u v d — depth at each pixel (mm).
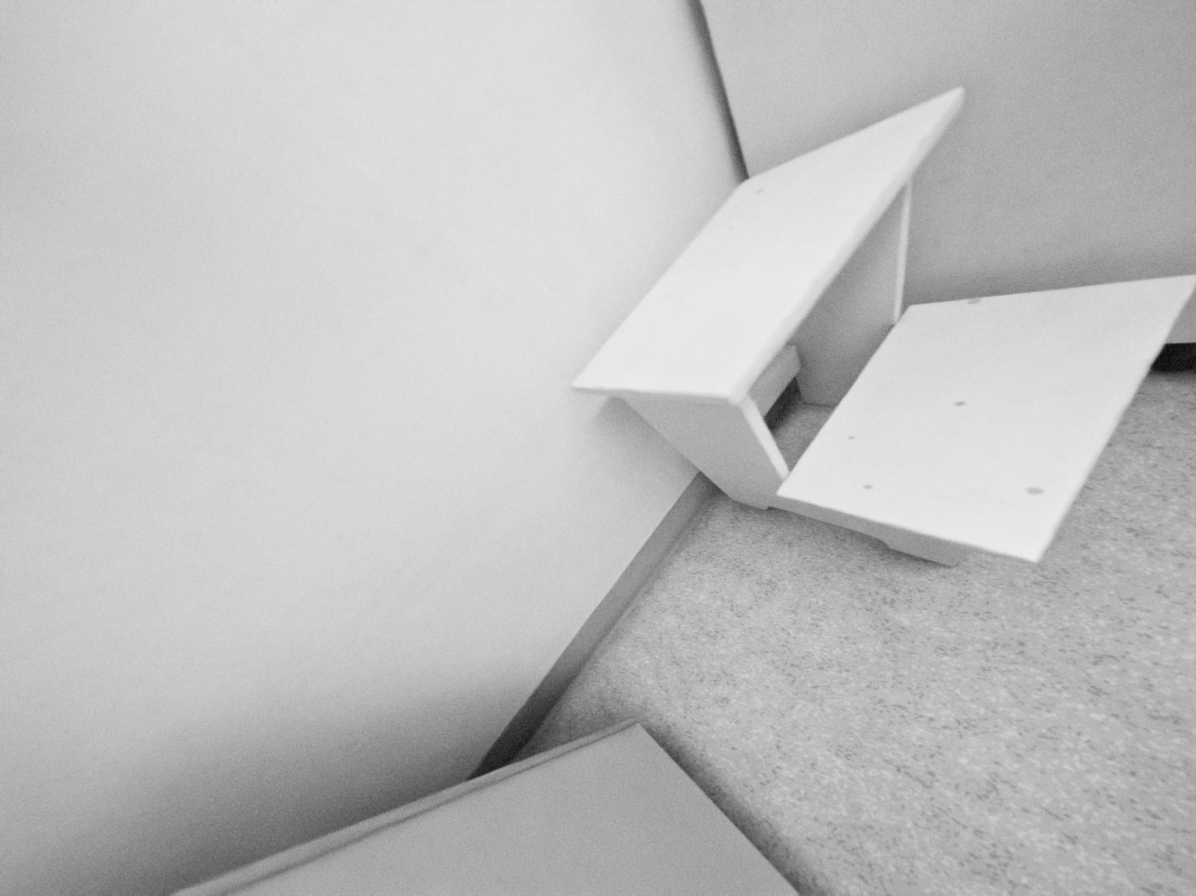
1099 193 305
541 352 355
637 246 377
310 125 203
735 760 472
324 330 243
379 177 230
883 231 347
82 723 245
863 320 460
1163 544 373
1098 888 295
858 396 417
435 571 379
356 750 408
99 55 157
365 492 302
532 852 255
